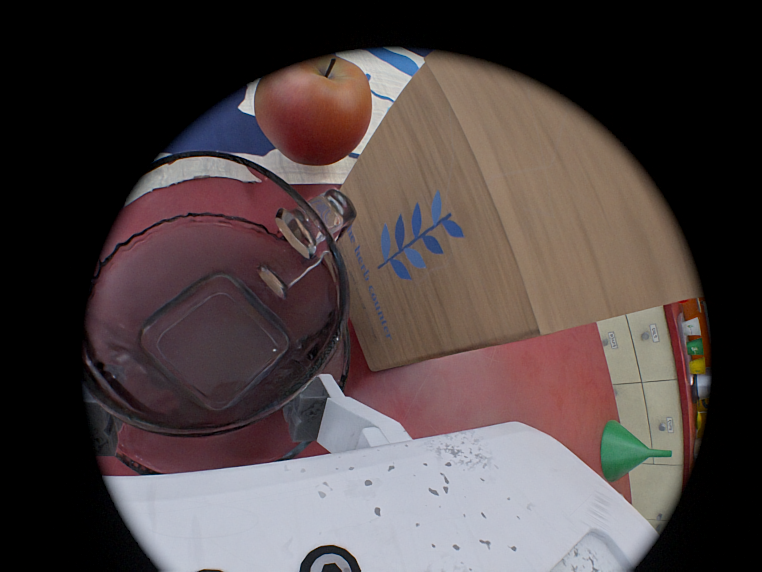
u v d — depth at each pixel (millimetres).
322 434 90
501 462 67
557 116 56
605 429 353
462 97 70
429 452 62
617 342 1171
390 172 103
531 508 56
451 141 78
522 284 78
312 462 50
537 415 270
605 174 54
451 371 215
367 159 110
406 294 121
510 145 67
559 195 63
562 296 71
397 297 127
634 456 325
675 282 52
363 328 163
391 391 184
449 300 103
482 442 73
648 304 57
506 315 86
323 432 90
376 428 77
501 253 80
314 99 112
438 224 94
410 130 88
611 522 57
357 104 124
